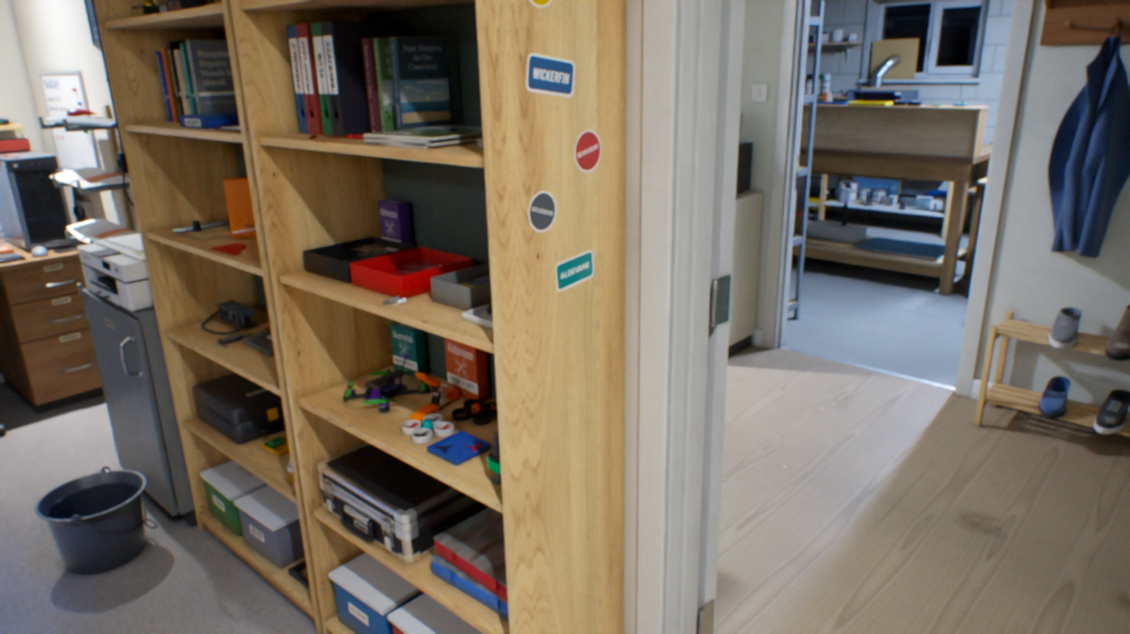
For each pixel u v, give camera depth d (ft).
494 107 3.886
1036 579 7.643
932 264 16.758
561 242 4.463
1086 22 9.582
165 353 8.106
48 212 11.780
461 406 6.080
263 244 5.961
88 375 12.225
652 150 4.542
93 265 8.513
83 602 7.665
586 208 4.566
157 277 7.892
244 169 8.192
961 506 8.905
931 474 9.598
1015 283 10.910
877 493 9.213
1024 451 10.093
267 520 7.650
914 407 11.429
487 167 3.979
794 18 12.064
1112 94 9.350
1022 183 10.543
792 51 12.218
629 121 4.659
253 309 8.064
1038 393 10.859
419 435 5.534
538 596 4.986
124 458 9.526
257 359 7.180
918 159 16.326
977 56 22.180
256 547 7.971
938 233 22.435
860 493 9.222
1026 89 10.239
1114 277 10.094
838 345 13.954
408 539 5.808
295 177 5.912
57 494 8.323
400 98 5.165
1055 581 7.607
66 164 12.327
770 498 9.165
